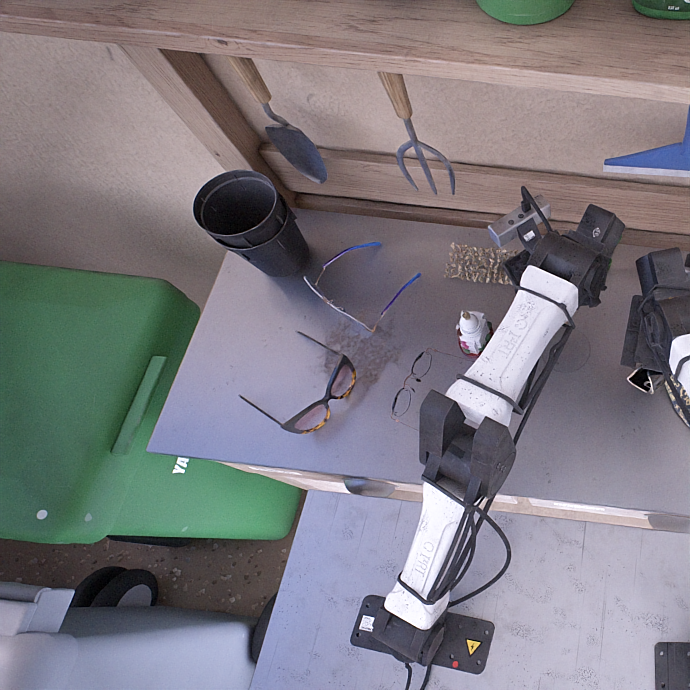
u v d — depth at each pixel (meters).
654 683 0.799
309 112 0.933
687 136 0.781
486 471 0.578
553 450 0.920
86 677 0.926
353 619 0.818
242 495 1.380
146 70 0.800
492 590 0.838
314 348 0.973
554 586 0.842
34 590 0.859
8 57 0.894
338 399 0.941
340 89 0.879
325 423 0.926
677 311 0.581
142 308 0.996
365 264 1.037
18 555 1.656
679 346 0.562
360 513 0.873
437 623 0.720
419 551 0.646
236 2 0.544
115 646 0.987
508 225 0.756
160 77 0.810
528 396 0.621
